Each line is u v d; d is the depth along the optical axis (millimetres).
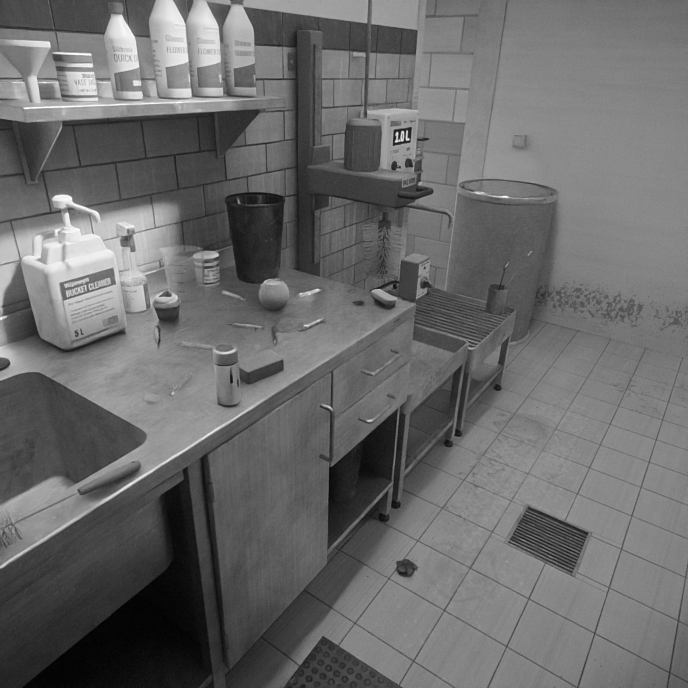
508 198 2992
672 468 2403
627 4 2895
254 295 1705
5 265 1332
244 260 1755
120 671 1364
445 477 2303
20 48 1096
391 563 1898
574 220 3423
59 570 940
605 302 3493
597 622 1723
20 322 1382
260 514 1298
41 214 1370
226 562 1239
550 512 2141
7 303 1361
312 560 1600
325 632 1662
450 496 2202
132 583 1096
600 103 3121
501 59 3333
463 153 3662
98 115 1199
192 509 1117
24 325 1392
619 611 1760
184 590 1366
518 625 1704
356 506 1891
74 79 1214
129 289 1508
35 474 1358
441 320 2646
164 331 1462
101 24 1357
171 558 1182
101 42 1369
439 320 2653
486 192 3108
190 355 1348
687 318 3261
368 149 1883
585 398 2893
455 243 3333
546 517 2133
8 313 1369
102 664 1379
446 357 2291
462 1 3343
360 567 1879
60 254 1268
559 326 3700
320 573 1852
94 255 1327
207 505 1159
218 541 1191
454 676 1556
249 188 1926
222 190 1827
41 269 1252
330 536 1768
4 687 917
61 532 847
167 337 1431
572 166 3320
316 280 1839
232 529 1221
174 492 1211
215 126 1724
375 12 2239
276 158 1995
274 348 1395
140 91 1337
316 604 1746
